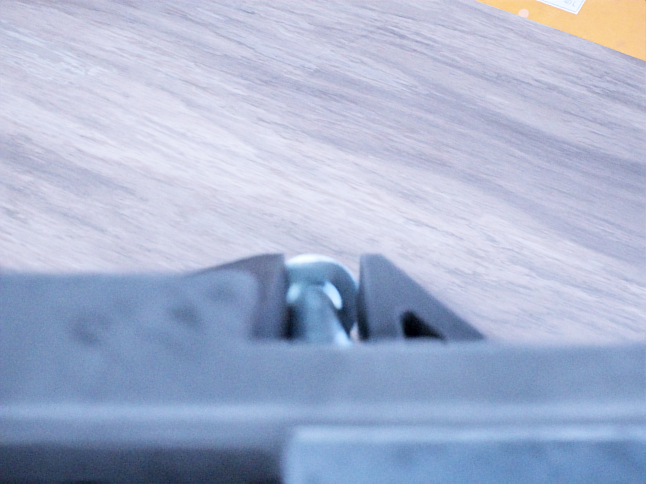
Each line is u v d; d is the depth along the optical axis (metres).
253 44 0.317
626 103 0.335
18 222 0.233
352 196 0.265
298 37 0.326
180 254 0.235
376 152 0.283
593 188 0.291
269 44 0.318
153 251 0.234
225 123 0.280
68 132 0.263
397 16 0.351
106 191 0.247
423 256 0.252
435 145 0.292
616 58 0.361
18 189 0.242
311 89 0.302
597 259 0.265
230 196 0.255
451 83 0.322
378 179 0.273
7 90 0.272
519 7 0.747
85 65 0.289
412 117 0.301
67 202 0.241
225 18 0.326
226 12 0.330
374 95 0.307
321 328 0.082
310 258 0.109
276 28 0.327
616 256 0.268
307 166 0.272
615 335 0.243
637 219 0.283
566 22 0.739
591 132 0.316
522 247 0.263
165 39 0.309
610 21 0.715
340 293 0.112
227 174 0.262
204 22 0.322
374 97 0.306
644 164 0.307
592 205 0.284
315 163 0.273
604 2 0.697
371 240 0.253
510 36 0.357
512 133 0.305
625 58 0.362
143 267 0.229
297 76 0.307
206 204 0.251
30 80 0.278
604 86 0.342
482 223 0.267
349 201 0.263
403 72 0.321
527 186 0.285
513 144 0.301
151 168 0.258
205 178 0.259
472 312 0.239
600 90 0.339
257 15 0.332
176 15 0.322
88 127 0.266
